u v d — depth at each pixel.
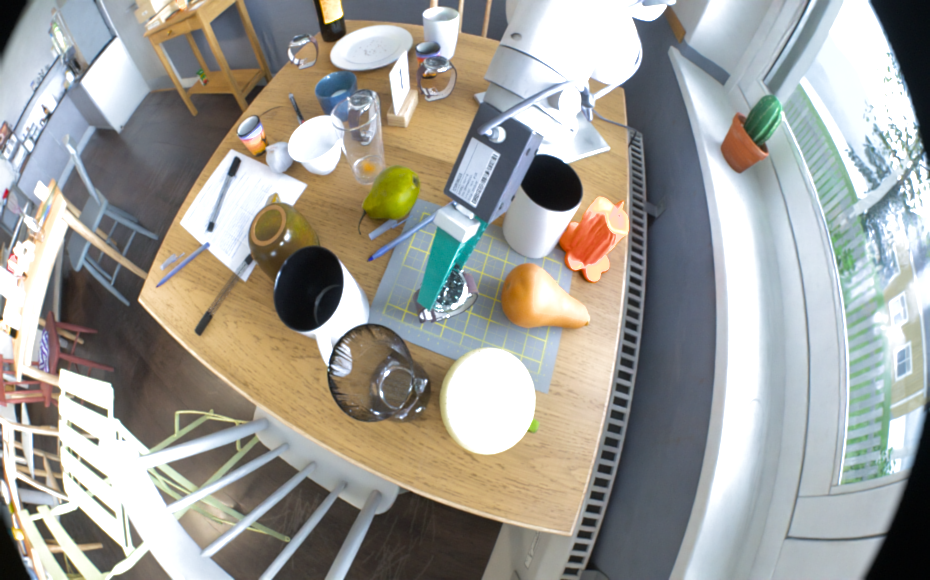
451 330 0.368
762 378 0.249
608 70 0.218
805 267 0.242
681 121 0.513
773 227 0.329
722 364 0.267
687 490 0.269
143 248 1.218
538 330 0.370
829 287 0.183
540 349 0.362
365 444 0.323
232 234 0.410
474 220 0.247
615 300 0.388
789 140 0.276
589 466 0.316
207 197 0.435
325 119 0.414
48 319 0.576
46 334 0.530
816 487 0.115
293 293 0.317
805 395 0.195
